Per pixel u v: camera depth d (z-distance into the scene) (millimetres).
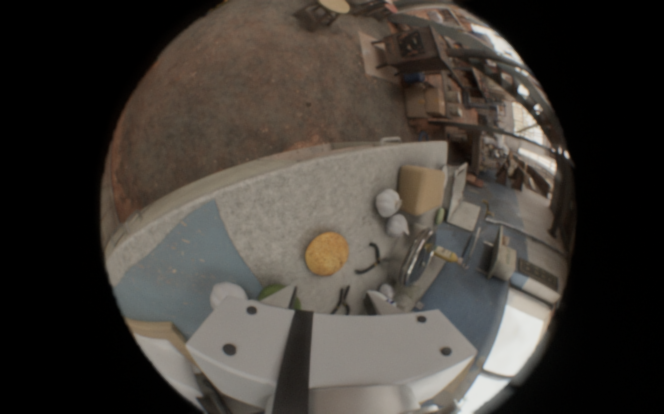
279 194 191
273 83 770
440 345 53
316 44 790
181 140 551
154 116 352
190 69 381
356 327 71
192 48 280
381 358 50
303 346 51
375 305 120
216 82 548
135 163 348
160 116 388
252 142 840
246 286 190
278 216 198
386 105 1426
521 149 3873
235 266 174
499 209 1039
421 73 1315
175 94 399
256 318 64
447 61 779
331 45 855
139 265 79
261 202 179
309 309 287
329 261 228
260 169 369
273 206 190
